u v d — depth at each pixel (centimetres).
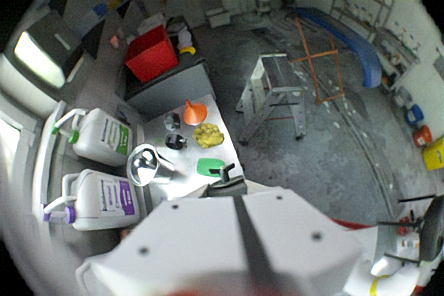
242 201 10.1
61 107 31.9
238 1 245.1
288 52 193.2
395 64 98.2
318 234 5.3
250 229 5.6
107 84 67.4
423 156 89.1
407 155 102.0
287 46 199.5
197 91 102.9
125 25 100.7
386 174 105.3
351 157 122.9
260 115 103.0
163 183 51.4
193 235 6.8
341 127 136.5
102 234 36.7
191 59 80.9
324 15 93.0
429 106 71.2
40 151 24.6
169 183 53.7
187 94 101.9
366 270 25.1
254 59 196.5
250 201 10.7
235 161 52.5
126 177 52.6
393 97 127.8
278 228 6.7
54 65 22.4
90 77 52.7
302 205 8.7
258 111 97.0
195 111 58.9
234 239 6.3
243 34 230.9
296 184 126.2
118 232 44.7
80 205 25.0
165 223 7.9
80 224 23.3
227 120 163.9
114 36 74.5
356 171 116.7
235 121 161.7
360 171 115.5
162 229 7.2
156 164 42.2
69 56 28.6
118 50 84.7
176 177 54.2
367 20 109.9
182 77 86.5
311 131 141.8
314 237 5.1
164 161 47.3
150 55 66.7
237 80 184.7
